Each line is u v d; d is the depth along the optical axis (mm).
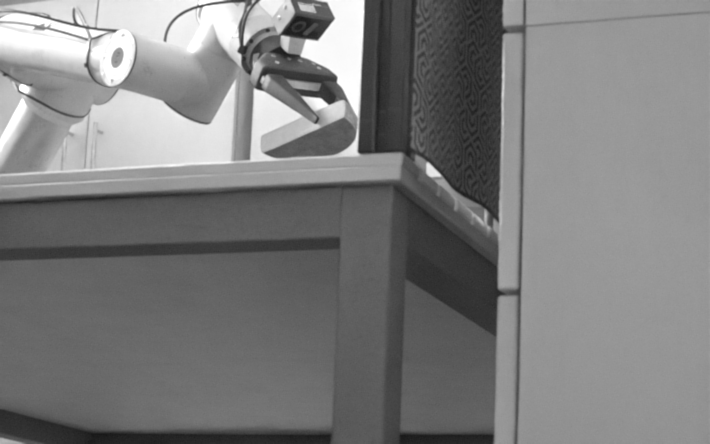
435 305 2047
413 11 1525
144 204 1580
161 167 1576
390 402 1478
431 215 1609
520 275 1403
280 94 2294
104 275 1953
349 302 1494
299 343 2355
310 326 2221
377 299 1486
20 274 1969
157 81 2413
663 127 1382
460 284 1691
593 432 1348
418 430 3295
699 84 1380
